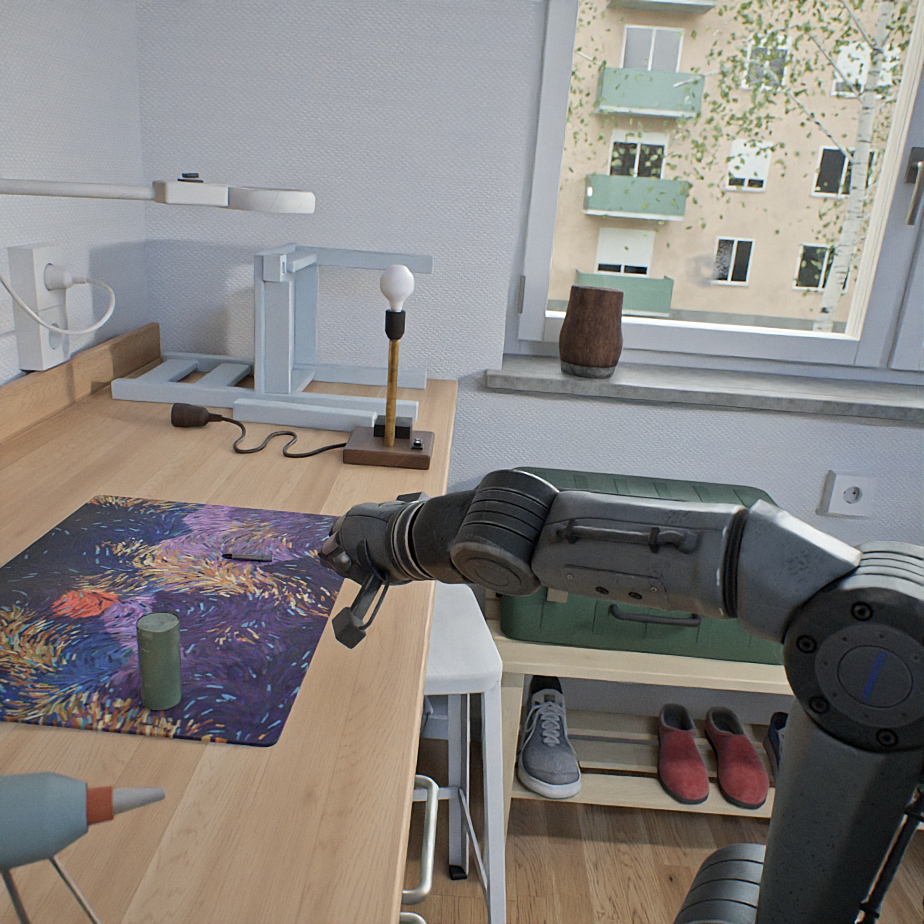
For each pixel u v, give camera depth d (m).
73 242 1.348
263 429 1.269
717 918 0.501
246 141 1.579
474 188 1.595
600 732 1.793
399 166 1.586
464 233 1.622
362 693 0.645
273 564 0.836
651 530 0.470
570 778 1.566
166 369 1.492
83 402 1.336
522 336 1.839
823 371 1.870
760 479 1.767
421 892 0.625
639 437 1.744
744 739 1.682
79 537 0.862
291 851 0.491
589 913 1.539
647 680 1.409
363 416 1.275
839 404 1.659
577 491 0.539
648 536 0.470
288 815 0.518
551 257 1.785
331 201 1.609
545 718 1.664
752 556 0.444
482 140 1.567
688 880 1.631
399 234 1.626
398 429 1.196
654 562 0.475
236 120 1.567
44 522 0.897
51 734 0.574
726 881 0.532
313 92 1.548
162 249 1.647
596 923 1.519
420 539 0.579
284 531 0.913
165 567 0.813
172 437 1.201
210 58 1.534
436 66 1.528
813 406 1.662
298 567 0.834
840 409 1.663
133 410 1.314
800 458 1.750
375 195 1.604
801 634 0.428
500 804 1.159
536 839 1.704
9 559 0.811
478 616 1.239
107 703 0.606
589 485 1.642
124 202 1.531
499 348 1.692
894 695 0.408
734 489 1.676
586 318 1.646
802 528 0.457
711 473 1.765
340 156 1.583
